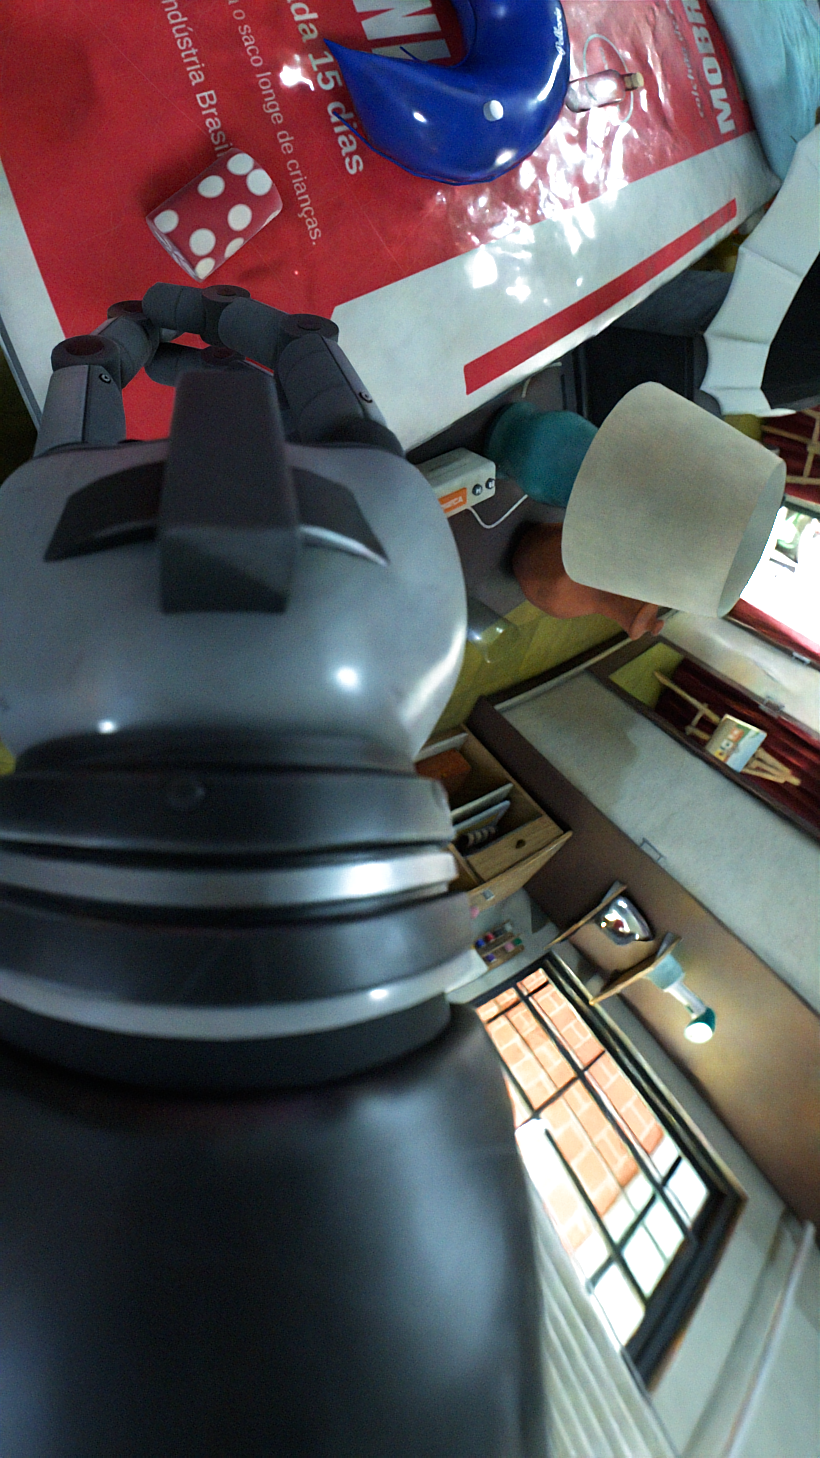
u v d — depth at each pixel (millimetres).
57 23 334
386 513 70
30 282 350
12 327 355
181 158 375
